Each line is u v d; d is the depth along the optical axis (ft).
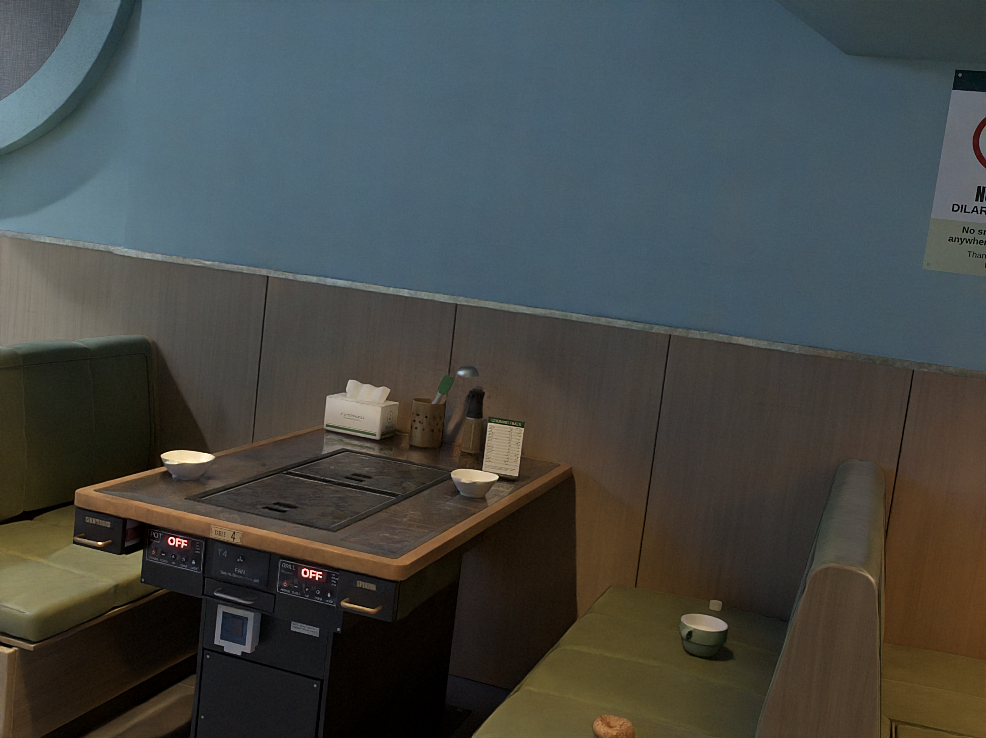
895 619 10.263
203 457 8.983
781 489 10.510
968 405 9.917
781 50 10.267
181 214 12.512
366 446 10.800
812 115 10.222
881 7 8.123
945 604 10.110
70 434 11.321
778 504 10.530
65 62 12.903
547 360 11.168
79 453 11.450
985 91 9.725
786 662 6.556
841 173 10.178
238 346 12.326
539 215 11.146
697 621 9.401
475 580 11.611
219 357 12.417
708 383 10.658
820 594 6.461
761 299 10.499
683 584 10.890
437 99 11.406
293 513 8.193
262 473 9.219
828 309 10.308
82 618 9.020
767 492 10.555
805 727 6.549
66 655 9.124
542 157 11.090
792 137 10.294
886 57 9.977
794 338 10.428
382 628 9.070
